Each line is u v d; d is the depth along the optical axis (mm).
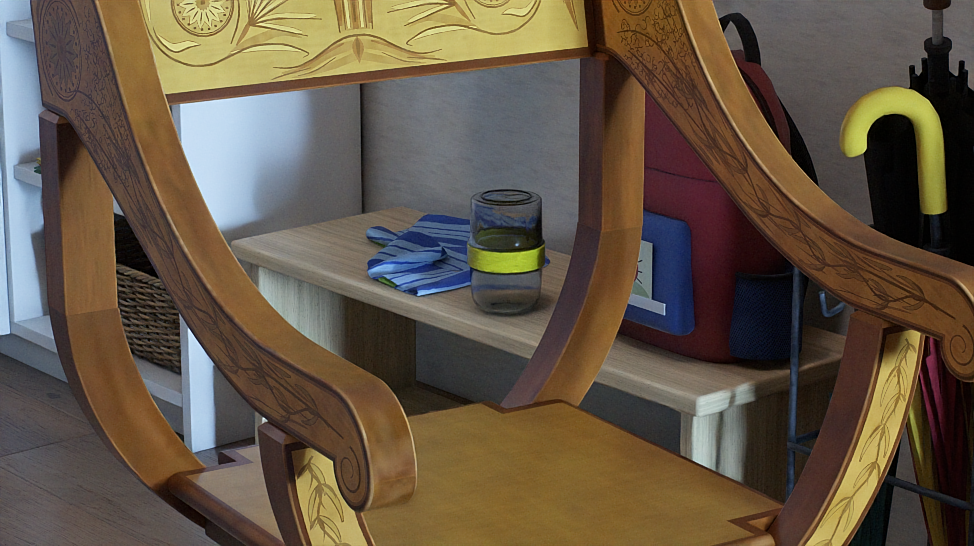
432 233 2996
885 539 2388
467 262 2679
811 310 2665
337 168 3190
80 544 2831
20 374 3445
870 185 2269
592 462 1984
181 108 3011
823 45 2584
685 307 2482
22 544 2831
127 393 1930
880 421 1841
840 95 2579
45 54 1862
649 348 2557
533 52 2075
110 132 1770
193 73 1919
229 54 1934
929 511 2274
